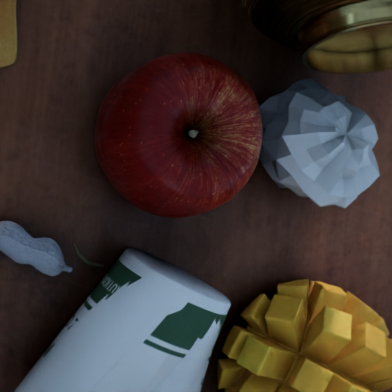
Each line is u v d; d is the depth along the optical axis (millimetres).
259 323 349
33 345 329
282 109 338
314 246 381
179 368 309
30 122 323
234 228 363
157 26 343
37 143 325
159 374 306
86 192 335
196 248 356
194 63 285
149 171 278
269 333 348
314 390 321
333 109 329
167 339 300
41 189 327
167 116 279
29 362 328
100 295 305
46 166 327
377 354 337
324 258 383
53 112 327
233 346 343
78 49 330
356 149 329
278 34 319
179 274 325
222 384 353
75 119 331
